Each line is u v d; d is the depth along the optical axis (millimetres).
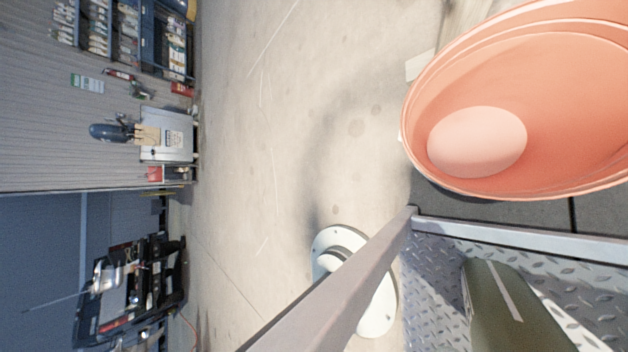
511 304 223
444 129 548
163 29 3770
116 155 3122
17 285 6303
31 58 2517
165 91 3737
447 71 323
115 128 2557
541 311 212
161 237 9173
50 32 2654
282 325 131
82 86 2853
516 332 187
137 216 8854
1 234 6126
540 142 369
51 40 2657
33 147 2485
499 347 180
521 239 316
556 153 302
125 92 3257
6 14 2383
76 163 2776
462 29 387
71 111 2755
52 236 6916
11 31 2394
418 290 432
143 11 3116
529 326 191
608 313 252
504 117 455
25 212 6499
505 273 290
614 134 214
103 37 3077
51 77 2629
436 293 404
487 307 225
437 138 562
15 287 6272
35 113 2513
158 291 3942
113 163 3089
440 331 398
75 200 7394
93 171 2907
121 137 2614
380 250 254
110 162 3061
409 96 312
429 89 350
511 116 446
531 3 209
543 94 328
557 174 249
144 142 2800
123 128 2635
